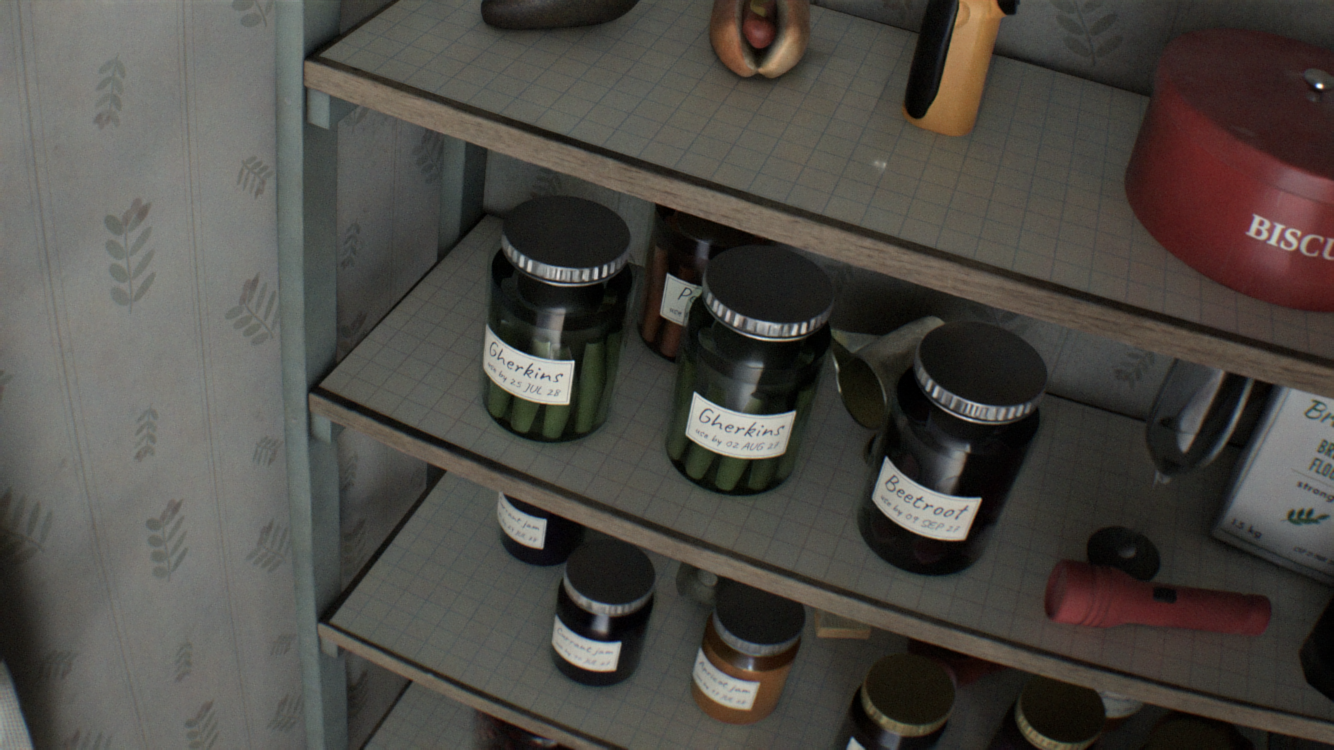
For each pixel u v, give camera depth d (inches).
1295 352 24.52
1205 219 26.70
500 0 33.54
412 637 40.80
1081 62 36.33
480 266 42.93
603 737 37.89
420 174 44.62
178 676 36.14
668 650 41.55
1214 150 26.25
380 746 48.03
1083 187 30.08
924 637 30.84
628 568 39.35
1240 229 26.04
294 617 43.46
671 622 42.74
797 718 39.18
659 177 28.79
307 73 31.75
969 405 29.72
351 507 46.05
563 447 35.57
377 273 43.31
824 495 34.75
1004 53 37.18
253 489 38.38
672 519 33.43
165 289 31.48
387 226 43.15
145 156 29.45
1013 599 31.43
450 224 44.40
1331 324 25.48
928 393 30.57
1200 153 26.72
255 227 35.04
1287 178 25.00
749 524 33.50
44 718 29.49
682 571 43.89
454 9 35.11
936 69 31.22
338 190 39.19
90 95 27.00
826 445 36.67
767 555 32.49
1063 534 33.74
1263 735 38.15
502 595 43.08
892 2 38.02
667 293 38.26
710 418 33.18
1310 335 25.08
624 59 33.60
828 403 38.42
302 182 33.21
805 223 27.76
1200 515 34.52
